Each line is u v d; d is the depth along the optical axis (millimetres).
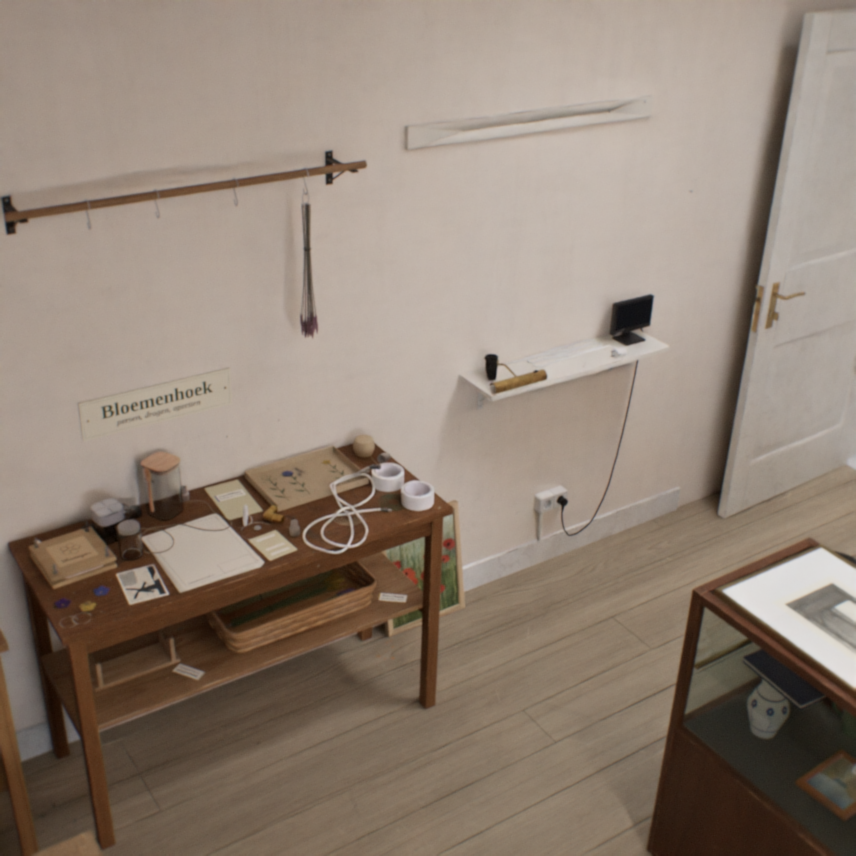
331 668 3964
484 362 3948
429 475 4028
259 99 3072
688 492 4958
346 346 3585
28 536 3236
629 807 3439
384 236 3490
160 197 2872
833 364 4895
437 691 3875
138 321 3148
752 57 4058
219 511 3372
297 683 3891
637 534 4762
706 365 4654
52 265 2944
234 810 3388
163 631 3350
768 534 4789
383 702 3819
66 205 2750
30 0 2646
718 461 4987
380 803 3428
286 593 3637
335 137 3251
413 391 3821
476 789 3488
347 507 3387
